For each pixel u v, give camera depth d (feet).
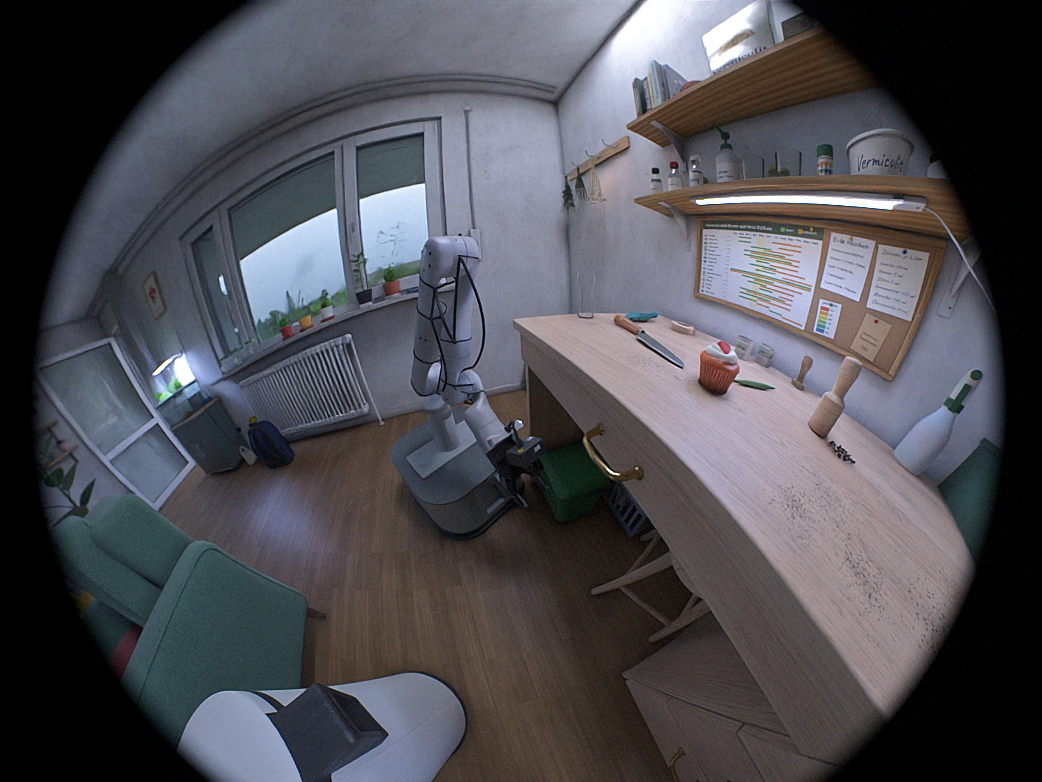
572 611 1.691
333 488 3.153
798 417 0.551
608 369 1.052
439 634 1.443
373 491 3.216
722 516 0.371
